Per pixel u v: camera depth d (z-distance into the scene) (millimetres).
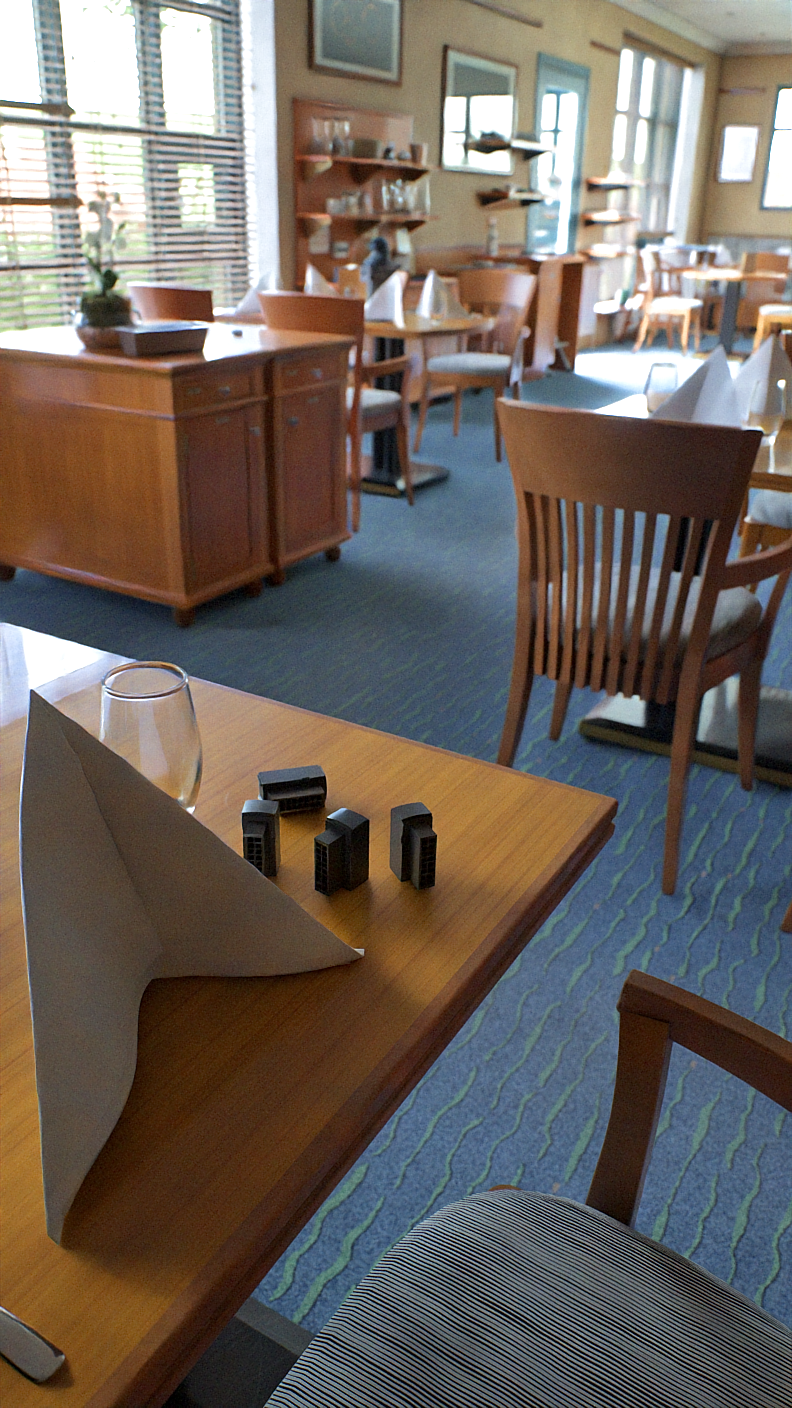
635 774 2526
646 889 2097
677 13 10052
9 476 3470
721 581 1877
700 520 1816
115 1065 565
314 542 3800
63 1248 507
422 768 954
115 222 5199
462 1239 816
